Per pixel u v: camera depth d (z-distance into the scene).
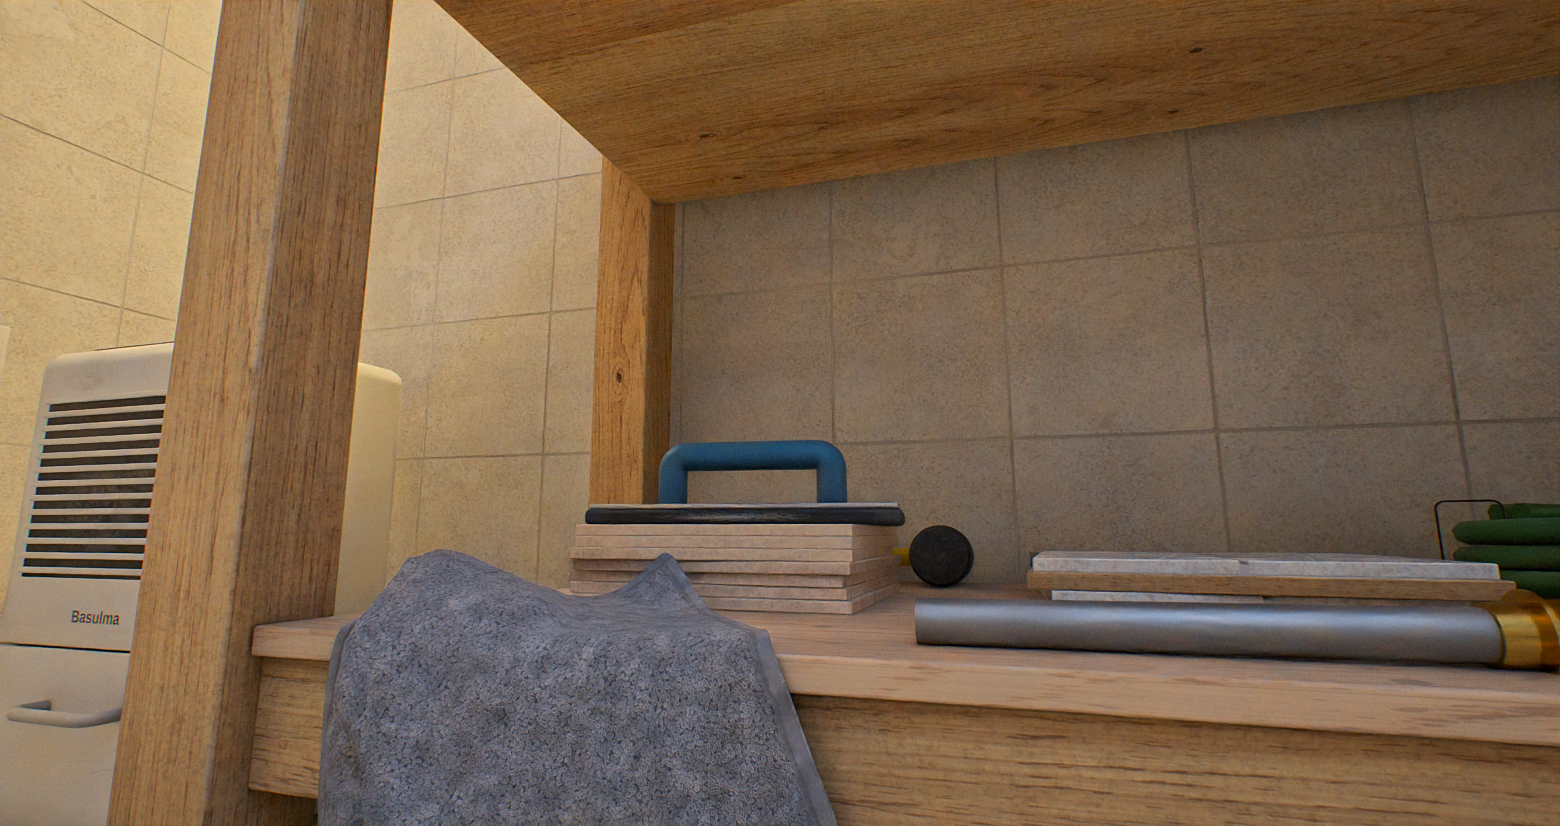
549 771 0.319
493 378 1.076
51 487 0.781
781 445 0.603
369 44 0.514
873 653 0.320
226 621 0.401
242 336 0.431
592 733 0.320
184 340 0.446
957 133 0.764
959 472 0.853
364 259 0.500
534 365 1.058
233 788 0.399
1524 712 0.242
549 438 1.030
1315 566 0.394
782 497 0.913
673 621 0.402
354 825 0.349
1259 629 0.304
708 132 0.763
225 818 0.394
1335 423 0.749
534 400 1.048
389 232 1.185
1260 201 0.803
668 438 0.927
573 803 0.311
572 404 1.028
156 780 0.396
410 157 1.197
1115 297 0.832
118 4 1.066
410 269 1.159
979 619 0.334
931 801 0.299
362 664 0.362
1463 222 0.743
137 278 1.070
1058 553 0.540
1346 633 0.295
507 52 0.636
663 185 0.880
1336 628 0.296
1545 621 0.277
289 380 0.443
